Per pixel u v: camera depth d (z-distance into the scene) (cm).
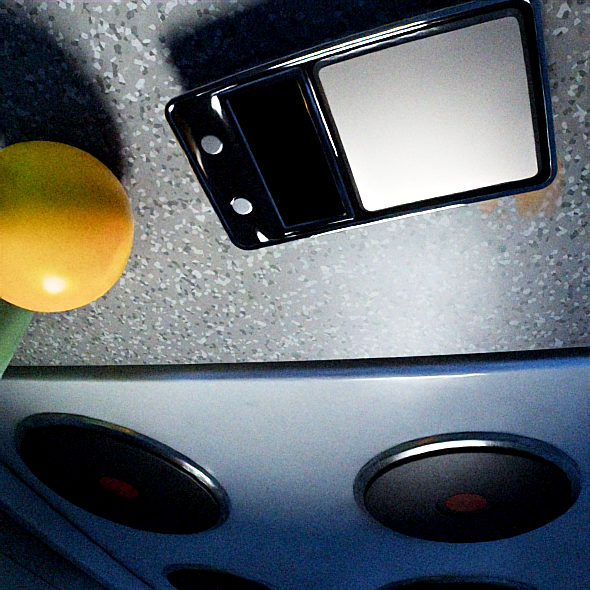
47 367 33.0
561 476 29.6
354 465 33.2
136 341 28.1
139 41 16.6
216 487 37.9
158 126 18.9
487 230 19.8
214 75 17.2
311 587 53.7
